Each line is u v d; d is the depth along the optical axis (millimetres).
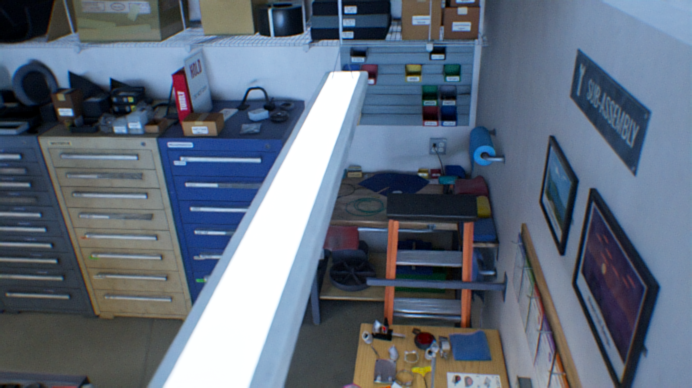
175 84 3243
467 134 3748
